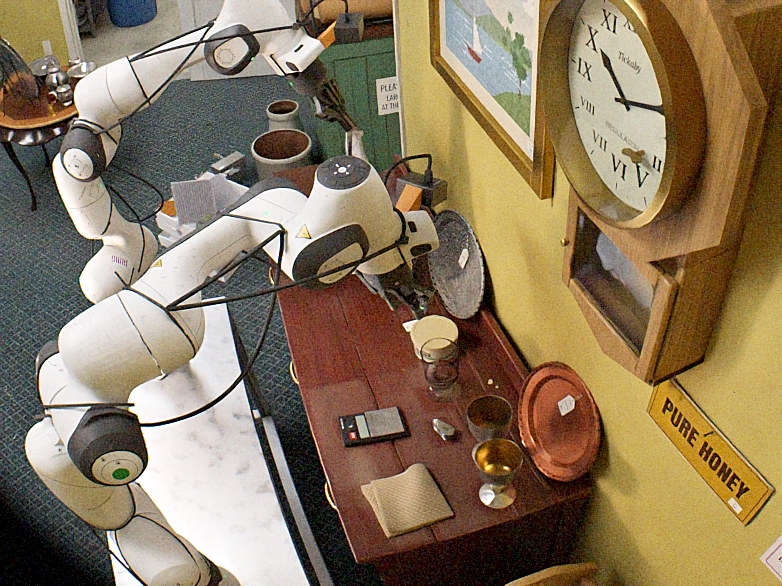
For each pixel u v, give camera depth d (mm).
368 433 982
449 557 845
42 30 3825
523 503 849
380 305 1351
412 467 899
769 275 515
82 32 5219
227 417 1142
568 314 937
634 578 776
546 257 991
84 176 1014
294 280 704
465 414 1056
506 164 1104
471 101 1168
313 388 1092
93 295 1055
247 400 1204
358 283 1419
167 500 875
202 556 660
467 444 983
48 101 2591
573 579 774
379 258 799
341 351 1202
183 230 2443
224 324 1437
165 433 1053
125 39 5097
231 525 856
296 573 774
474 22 1137
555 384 980
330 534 1371
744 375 545
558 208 928
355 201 740
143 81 1072
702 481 607
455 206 1442
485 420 958
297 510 1343
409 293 877
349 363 1171
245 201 772
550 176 923
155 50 1135
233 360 1320
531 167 961
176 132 3682
